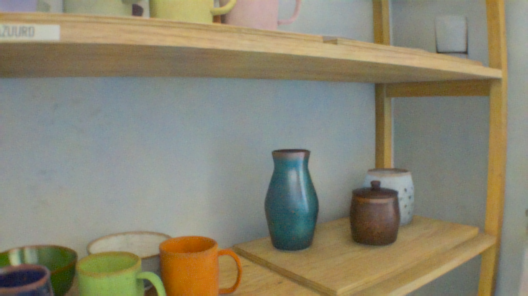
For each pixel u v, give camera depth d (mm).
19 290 399
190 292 534
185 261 531
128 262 529
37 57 423
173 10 503
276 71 745
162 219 819
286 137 994
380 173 971
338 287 644
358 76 889
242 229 934
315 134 1049
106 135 744
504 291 967
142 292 498
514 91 931
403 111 1207
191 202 855
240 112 914
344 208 1128
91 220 733
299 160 802
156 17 513
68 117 700
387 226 812
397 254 779
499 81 875
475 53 1008
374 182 848
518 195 937
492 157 902
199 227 869
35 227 672
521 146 926
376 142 1179
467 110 1041
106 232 751
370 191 834
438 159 1122
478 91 926
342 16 1086
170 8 503
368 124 1168
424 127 1153
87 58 464
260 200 959
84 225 725
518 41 910
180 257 530
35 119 665
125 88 760
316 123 1049
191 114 845
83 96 714
